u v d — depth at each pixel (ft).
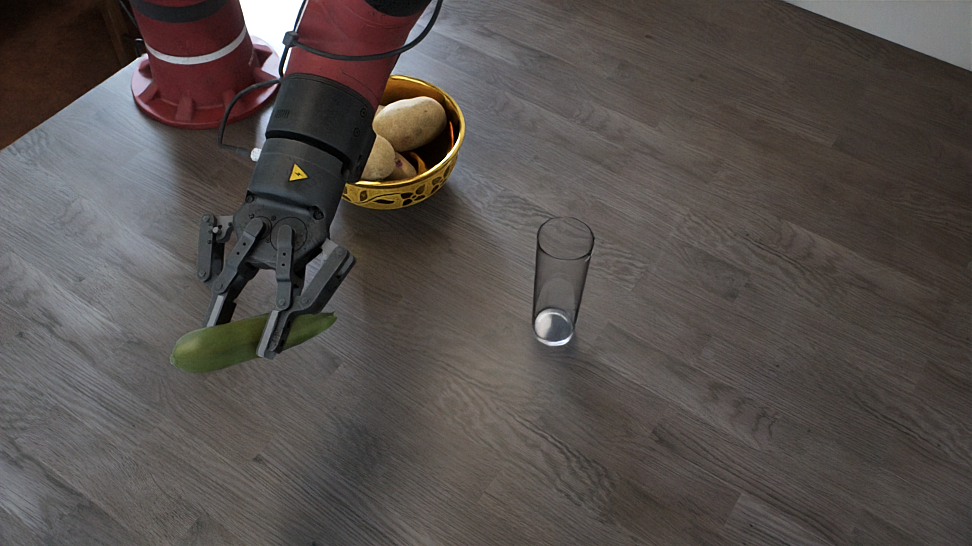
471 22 4.538
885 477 3.032
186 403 3.141
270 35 4.432
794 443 3.103
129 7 8.591
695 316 3.430
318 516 2.896
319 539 2.849
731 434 3.119
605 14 4.608
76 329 3.323
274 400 3.157
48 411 3.108
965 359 3.338
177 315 3.373
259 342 2.326
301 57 2.441
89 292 3.429
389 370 3.246
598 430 3.115
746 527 2.909
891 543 2.888
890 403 3.212
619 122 4.101
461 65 4.325
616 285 3.514
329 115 2.398
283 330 2.345
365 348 3.302
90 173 3.819
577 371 3.263
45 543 2.819
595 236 3.669
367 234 3.645
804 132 4.090
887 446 3.105
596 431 3.113
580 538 2.872
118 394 3.157
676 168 3.925
